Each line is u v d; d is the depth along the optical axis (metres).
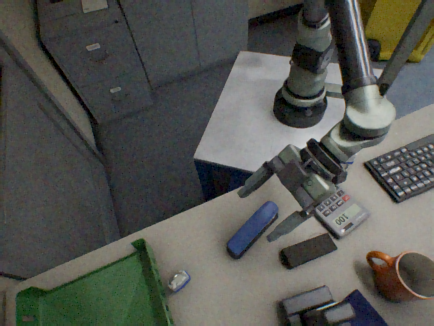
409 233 0.581
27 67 1.153
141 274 0.560
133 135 1.955
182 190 1.683
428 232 0.580
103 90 1.821
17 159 0.820
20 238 0.687
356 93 0.351
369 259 0.509
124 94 1.915
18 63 1.110
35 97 1.148
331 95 0.806
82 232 1.087
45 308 0.533
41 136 1.076
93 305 0.532
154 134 1.950
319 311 0.370
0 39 1.021
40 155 0.978
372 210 0.614
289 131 0.831
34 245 0.731
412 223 0.592
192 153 1.837
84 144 1.571
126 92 1.910
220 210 0.634
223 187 1.679
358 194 0.638
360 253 0.563
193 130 1.951
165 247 0.592
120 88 1.861
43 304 0.538
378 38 2.106
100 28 1.514
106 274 0.563
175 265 0.570
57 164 1.117
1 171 0.729
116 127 2.008
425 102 1.983
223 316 0.513
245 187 0.451
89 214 1.238
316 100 0.764
